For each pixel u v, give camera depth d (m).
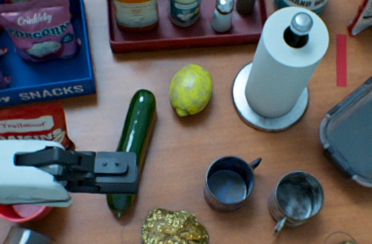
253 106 1.104
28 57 1.116
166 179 1.087
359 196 1.095
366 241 1.072
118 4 1.066
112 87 1.134
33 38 1.047
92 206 1.067
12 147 0.592
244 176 1.075
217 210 1.075
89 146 1.098
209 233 1.063
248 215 1.075
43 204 0.659
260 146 1.114
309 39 0.917
